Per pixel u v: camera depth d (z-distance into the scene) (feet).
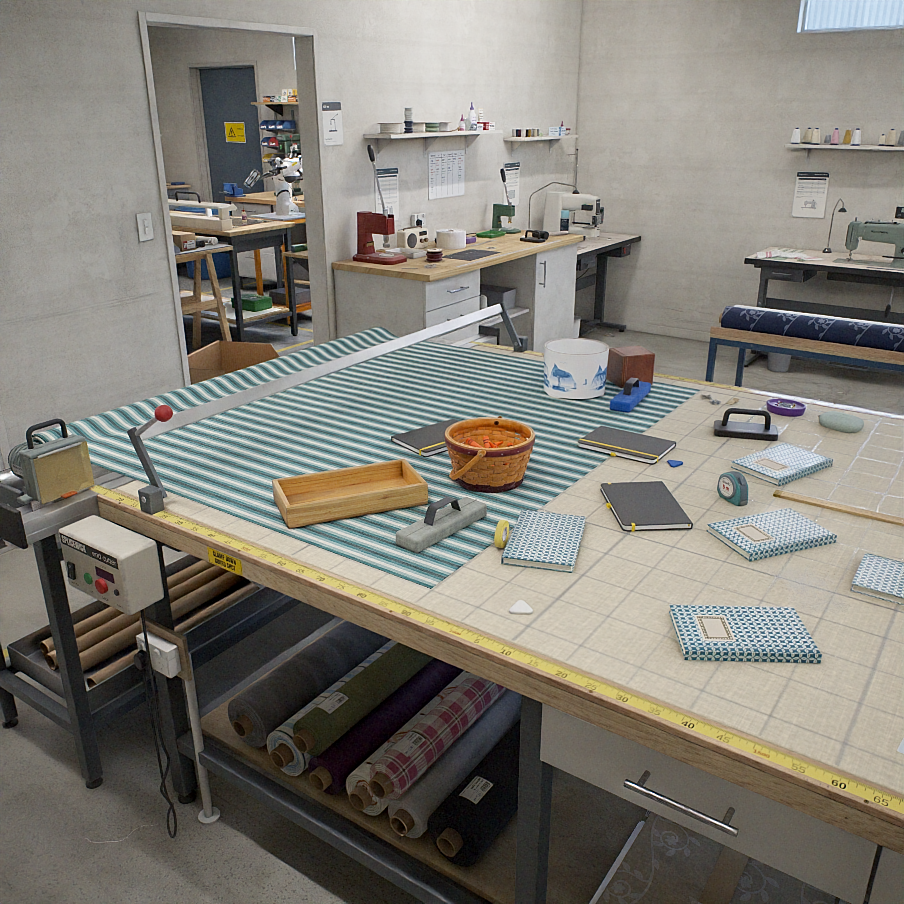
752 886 5.387
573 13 20.599
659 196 21.224
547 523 5.678
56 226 11.086
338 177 15.171
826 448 7.056
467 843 5.696
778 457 6.735
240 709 6.798
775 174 19.530
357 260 15.541
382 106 15.723
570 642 4.518
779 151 19.332
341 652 7.419
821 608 4.816
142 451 5.973
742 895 5.328
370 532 5.682
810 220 19.409
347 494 6.152
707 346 21.218
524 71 19.373
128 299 12.193
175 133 30.514
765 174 19.653
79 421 7.485
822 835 3.748
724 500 6.134
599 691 4.141
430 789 6.066
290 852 6.872
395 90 15.923
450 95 17.322
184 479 6.494
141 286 12.324
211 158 30.374
